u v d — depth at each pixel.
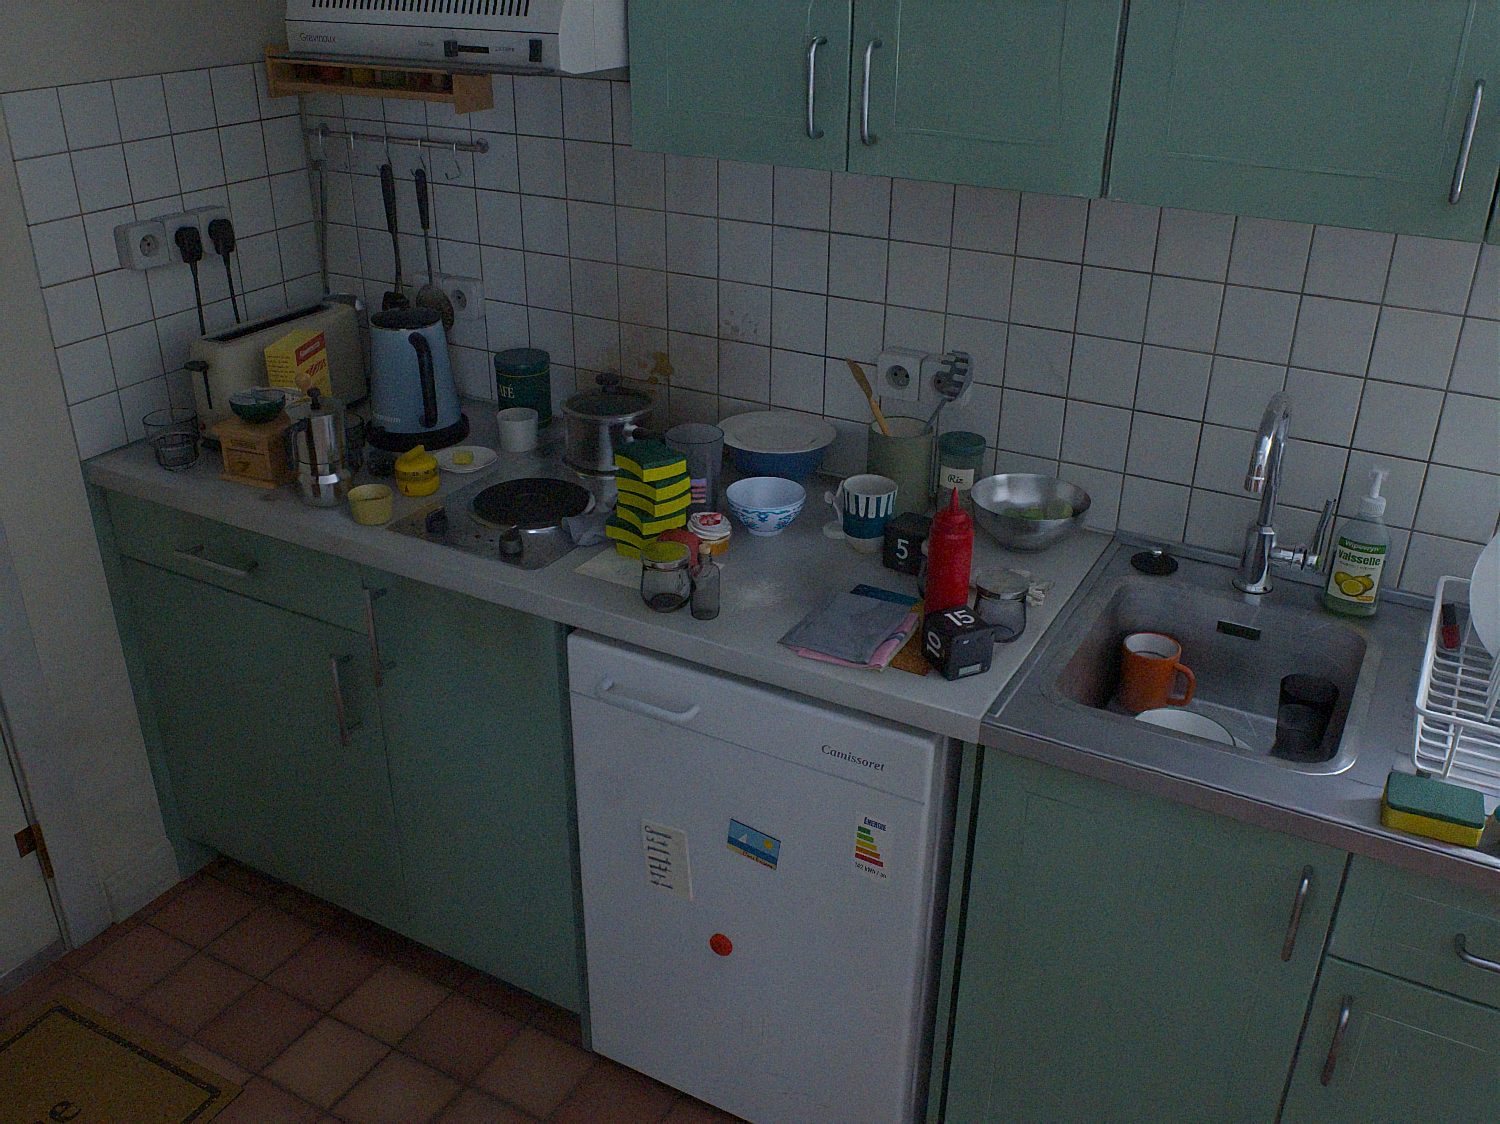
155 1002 2.352
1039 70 1.502
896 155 1.623
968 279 1.980
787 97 1.662
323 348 2.292
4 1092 2.155
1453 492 1.764
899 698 1.606
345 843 2.344
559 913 2.124
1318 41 1.355
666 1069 2.120
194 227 2.277
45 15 2.022
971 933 1.722
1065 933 1.648
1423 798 1.380
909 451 2.011
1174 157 1.467
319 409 2.030
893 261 2.027
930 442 2.029
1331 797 1.435
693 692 1.769
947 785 1.711
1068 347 1.946
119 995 2.365
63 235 2.126
